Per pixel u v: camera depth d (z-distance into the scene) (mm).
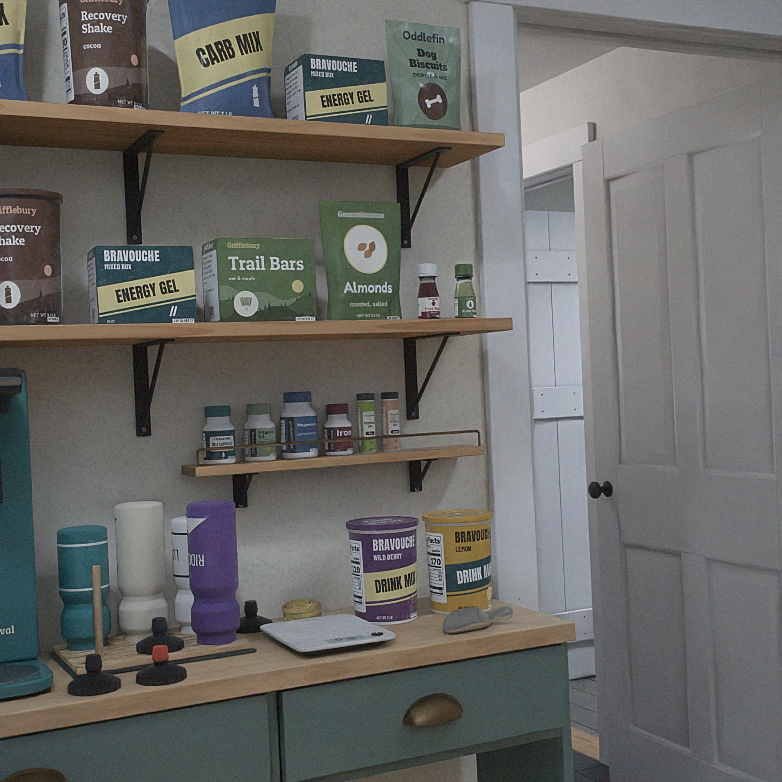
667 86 3441
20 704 1505
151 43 1911
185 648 1713
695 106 3033
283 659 1682
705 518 3067
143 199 1901
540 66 3811
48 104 1639
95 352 1863
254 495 1979
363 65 1909
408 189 2111
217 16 1820
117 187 1882
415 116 1983
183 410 1925
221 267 1793
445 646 1744
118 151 1884
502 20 2191
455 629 1814
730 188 2928
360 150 1955
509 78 2196
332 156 1995
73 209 1851
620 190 3350
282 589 1999
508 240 2190
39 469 1822
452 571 1940
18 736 1480
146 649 1684
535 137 4075
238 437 1967
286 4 2017
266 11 1875
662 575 3250
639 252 3280
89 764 1514
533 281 4808
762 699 2906
